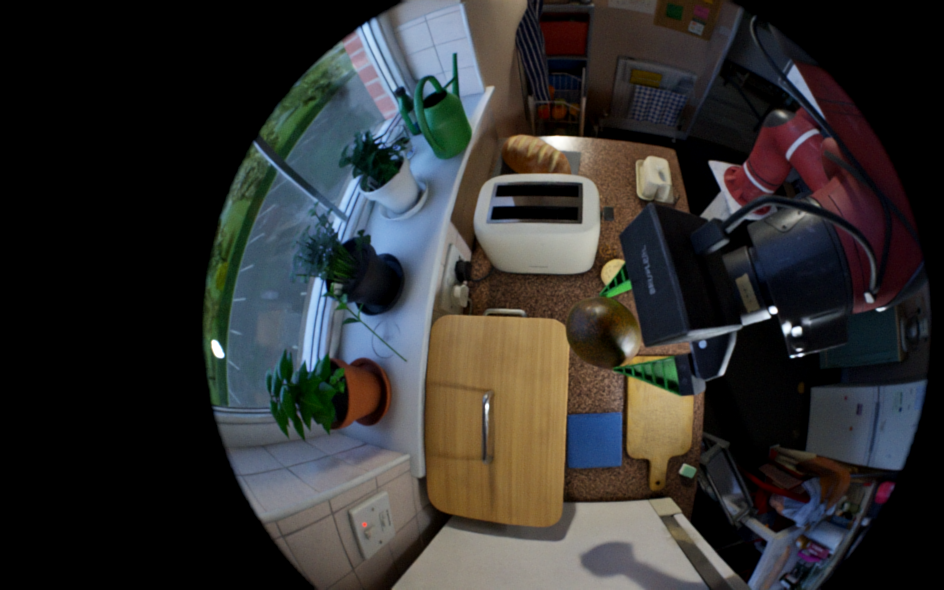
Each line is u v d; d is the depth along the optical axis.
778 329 1.537
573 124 1.481
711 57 0.922
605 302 0.236
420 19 0.195
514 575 0.257
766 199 0.070
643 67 1.127
